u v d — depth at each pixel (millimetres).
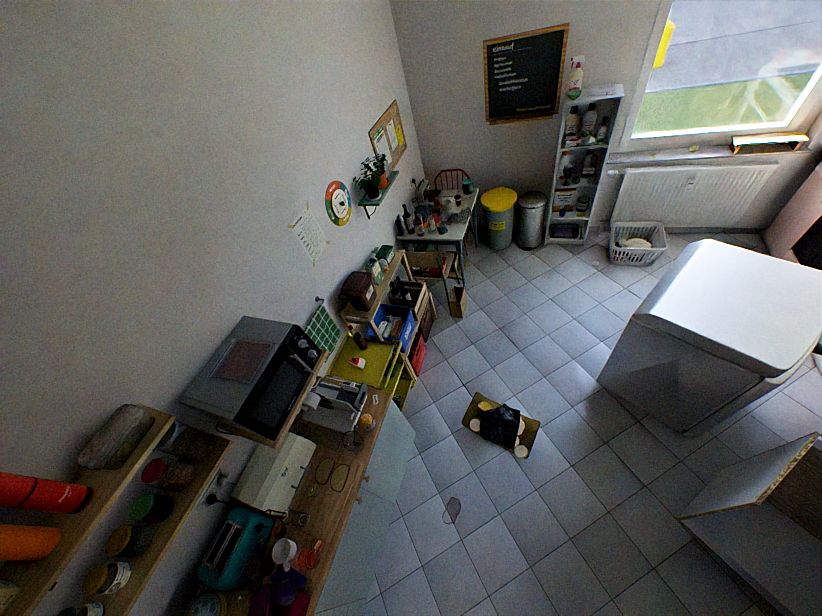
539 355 2665
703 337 1512
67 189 899
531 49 2371
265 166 1522
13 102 792
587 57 2316
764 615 1539
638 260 2940
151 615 1251
